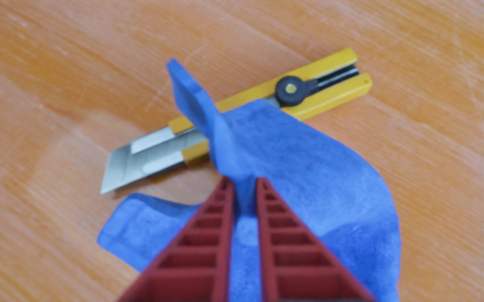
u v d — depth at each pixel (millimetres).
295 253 97
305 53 305
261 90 278
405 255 255
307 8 318
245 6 320
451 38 308
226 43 309
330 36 310
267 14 317
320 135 237
